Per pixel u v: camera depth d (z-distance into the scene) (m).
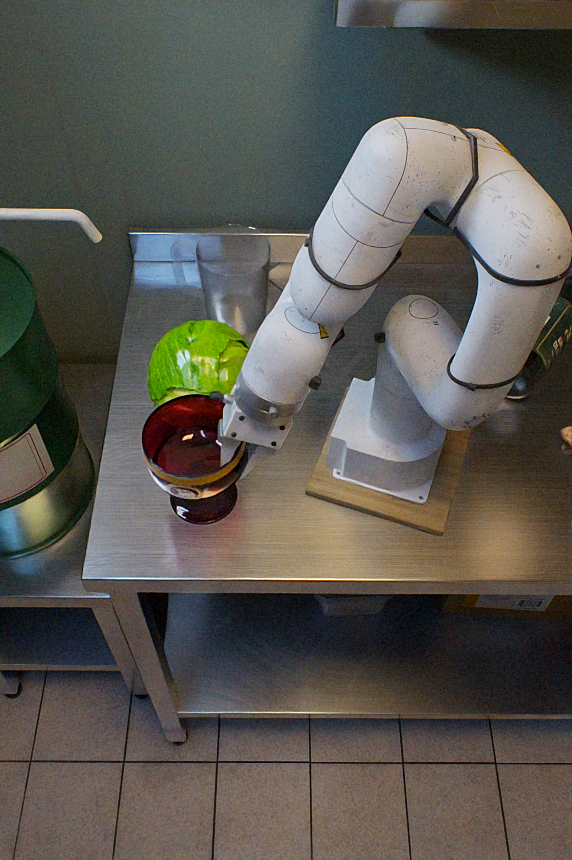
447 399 0.795
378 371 0.939
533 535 1.037
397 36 1.057
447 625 1.659
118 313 1.481
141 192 1.260
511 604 1.615
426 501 1.051
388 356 0.897
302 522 1.045
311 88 1.117
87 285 1.423
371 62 1.086
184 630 1.646
